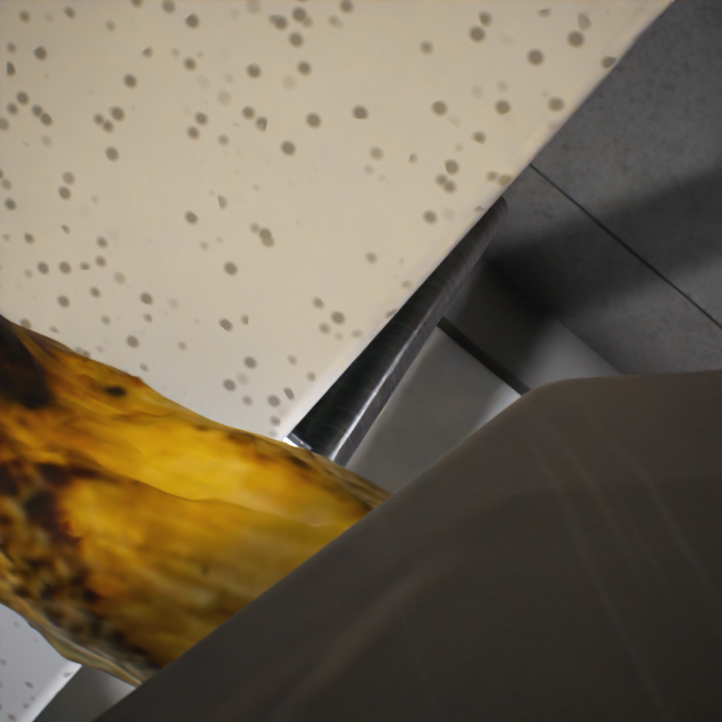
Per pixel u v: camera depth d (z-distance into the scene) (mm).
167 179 200
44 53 197
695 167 1094
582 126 1109
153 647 72
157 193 201
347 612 55
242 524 71
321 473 74
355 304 199
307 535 71
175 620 71
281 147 192
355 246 195
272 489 73
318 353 205
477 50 177
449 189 187
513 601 57
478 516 61
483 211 189
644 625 56
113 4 190
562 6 171
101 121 199
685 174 1099
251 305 205
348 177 191
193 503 72
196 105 193
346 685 53
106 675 778
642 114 1089
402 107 184
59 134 202
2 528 72
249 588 70
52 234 210
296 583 56
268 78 188
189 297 207
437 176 187
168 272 207
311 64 185
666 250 1132
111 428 75
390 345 415
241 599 70
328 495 73
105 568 72
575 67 174
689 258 1129
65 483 72
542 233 1159
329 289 199
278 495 73
